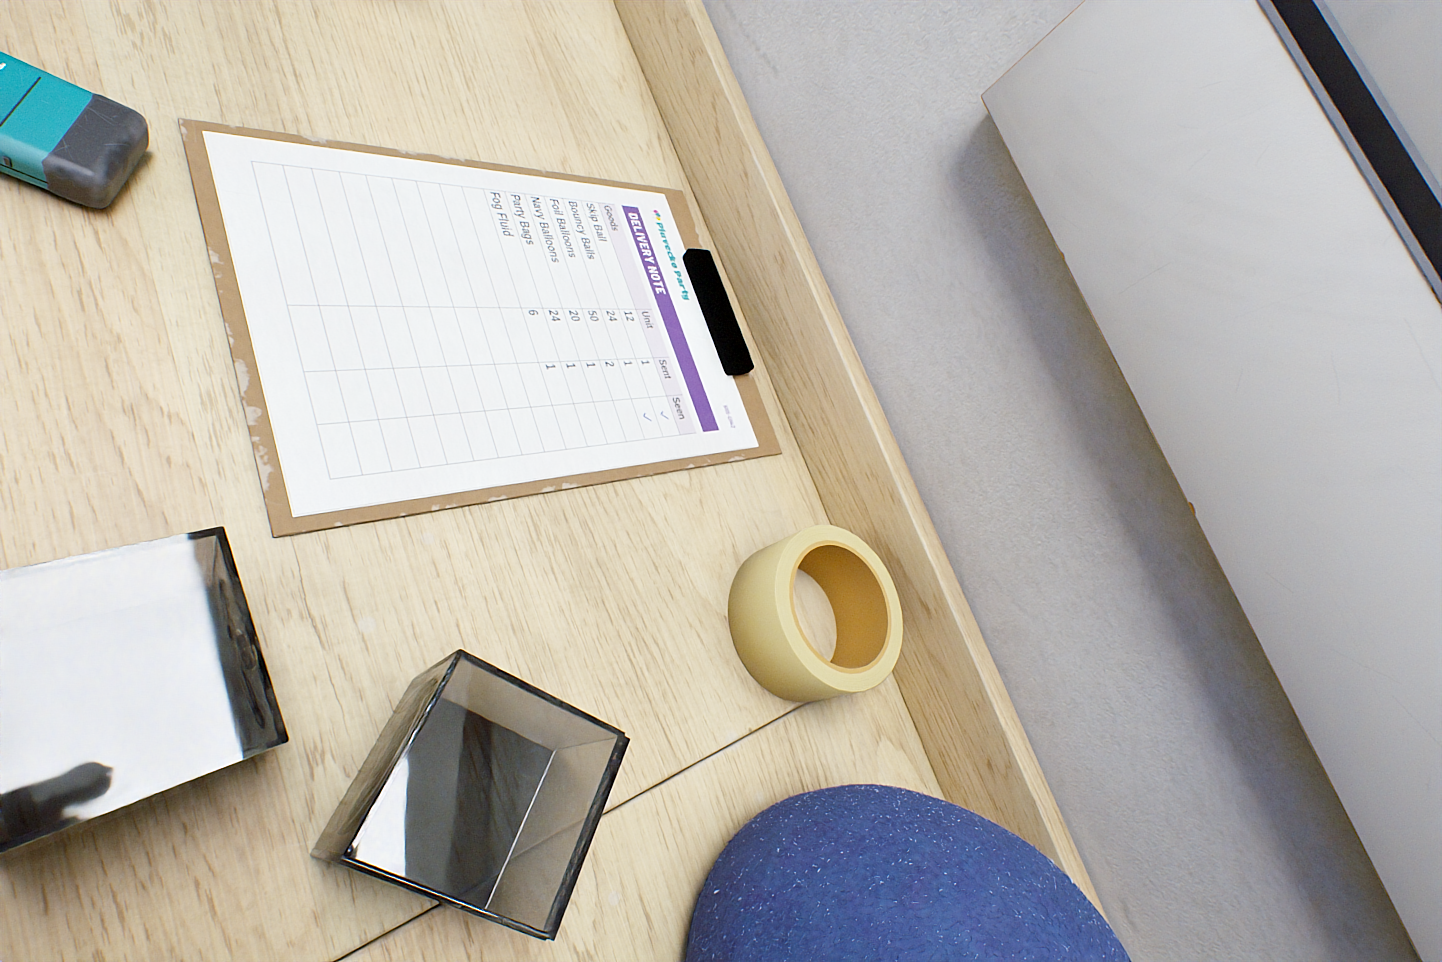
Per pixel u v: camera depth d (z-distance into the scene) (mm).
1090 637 415
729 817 393
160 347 320
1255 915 375
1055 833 433
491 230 441
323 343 358
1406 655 297
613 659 388
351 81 427
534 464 400
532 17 538
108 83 349
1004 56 394
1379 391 289
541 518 395
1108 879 432
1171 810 398
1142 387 353
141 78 358
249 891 271
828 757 445
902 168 452
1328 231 292
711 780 395
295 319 354
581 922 332
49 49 339
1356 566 304
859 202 480
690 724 400
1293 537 318
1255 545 330
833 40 473
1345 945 347
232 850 273
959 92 416
